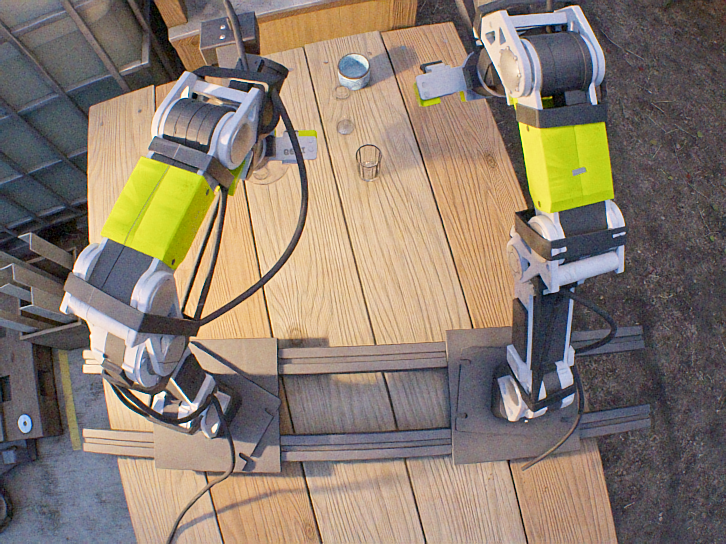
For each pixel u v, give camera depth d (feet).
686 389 5.031
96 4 2.402
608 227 1.339
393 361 2.444
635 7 6.568
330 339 2.605
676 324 5.239
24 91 2.904
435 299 2.661
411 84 3.018
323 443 2.338
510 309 2.646
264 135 1.495
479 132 2.928
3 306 4.868
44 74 2.747
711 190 5.709
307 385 2.542
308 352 2.456
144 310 1.157
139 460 2.422
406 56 3.078
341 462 2.438
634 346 2.454
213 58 1.717
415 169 2.860
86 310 1.158
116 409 2.493
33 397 4.533
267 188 2.830
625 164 5.782
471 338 2.454
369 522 2.355
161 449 2.299
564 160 1.263
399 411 2.508
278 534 2.333
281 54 3.087
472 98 1.760
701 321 5.249
